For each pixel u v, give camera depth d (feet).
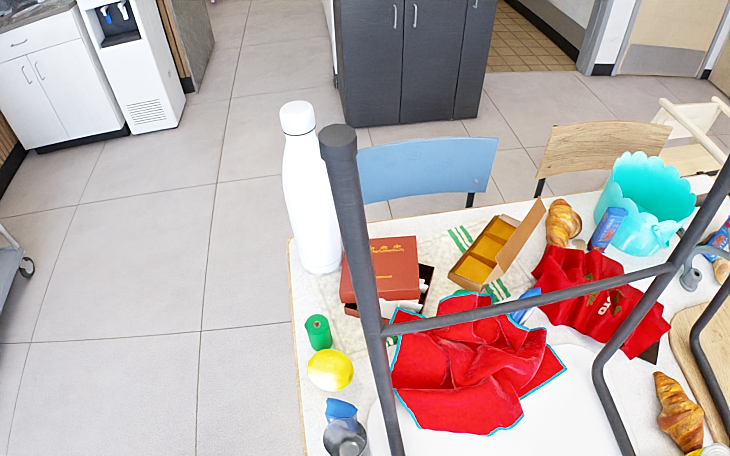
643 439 1.586
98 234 5.773
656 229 2.062
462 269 2.238
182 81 8.224
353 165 0.780
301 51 9.526
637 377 1.803
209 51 9.606
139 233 5.767
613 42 8.093
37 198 6.401
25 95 6.064
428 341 1.796
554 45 9.800
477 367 1.760
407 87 6.696
